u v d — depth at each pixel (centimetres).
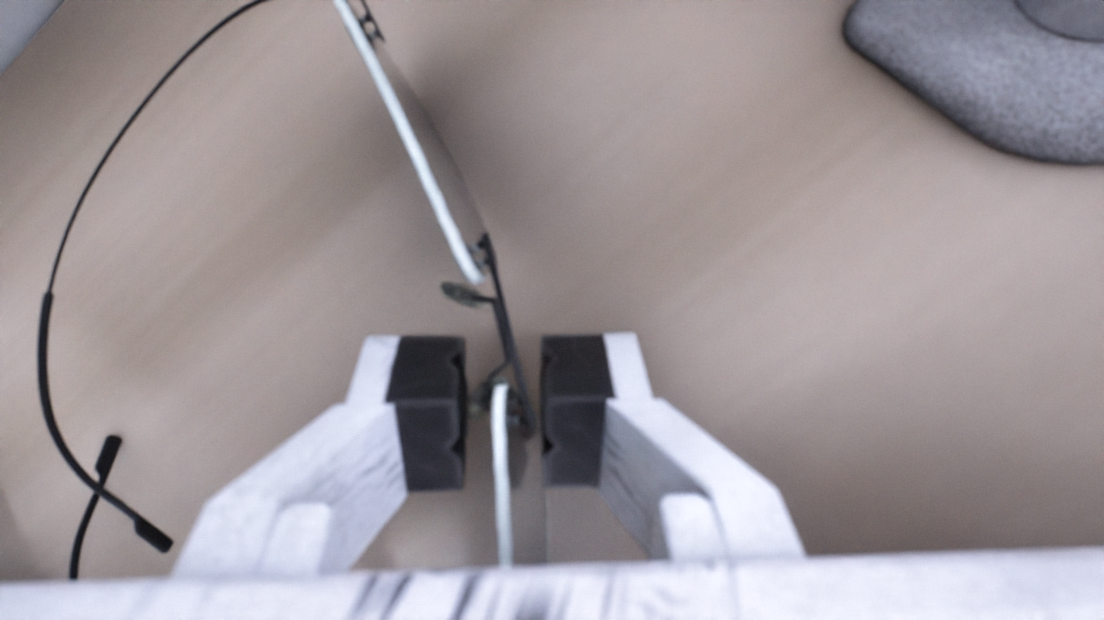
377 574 5.7
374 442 8.4
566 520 11.6
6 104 16.1
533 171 12.1
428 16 12.9
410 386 8.9
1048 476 9.6
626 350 9.6
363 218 13.1
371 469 8.5
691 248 11.2
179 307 14.2
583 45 12.0
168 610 5.3
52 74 15.7
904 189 10.4
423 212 12.7
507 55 12.4
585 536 11.5
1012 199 9.9
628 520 9.2
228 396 13.7
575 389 8.9
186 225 14.3
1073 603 5.5
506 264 12.2
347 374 13.0
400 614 5.3
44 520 15.0
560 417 8.9
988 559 5.9
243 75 14.1
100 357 14.8
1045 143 9.5
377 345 9.6
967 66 9.7
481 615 5.3
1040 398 9.7
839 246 10.6
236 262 13.9
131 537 14.2
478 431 12.1
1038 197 9.8
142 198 14.7
